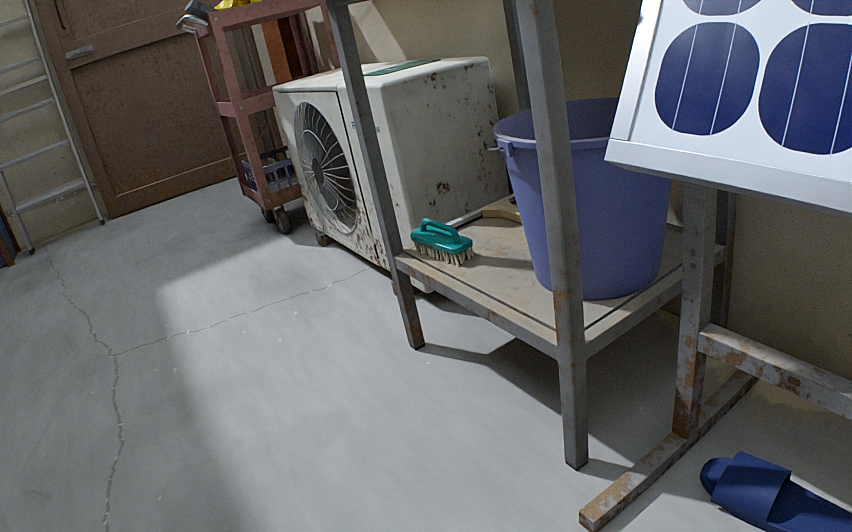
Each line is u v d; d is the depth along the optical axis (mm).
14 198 2716
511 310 804
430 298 1351
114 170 2819
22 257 2647
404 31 1511
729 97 362
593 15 947
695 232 604
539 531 701
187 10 1618
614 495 692
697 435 762
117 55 2611
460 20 1282
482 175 1266
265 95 1753
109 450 1024
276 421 1029
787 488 633
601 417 871
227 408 1094
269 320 1412
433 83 1125
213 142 2989
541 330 742
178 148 2922
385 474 857
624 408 877
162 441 1027
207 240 2133
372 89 1100
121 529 821
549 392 957
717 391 817
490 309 819
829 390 511
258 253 1874
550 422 889
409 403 1008
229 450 973
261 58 2922
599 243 721
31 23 2409
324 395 1079
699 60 384
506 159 767
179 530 807
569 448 771
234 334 1379
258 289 1602
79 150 2853
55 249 2612
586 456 779
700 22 384
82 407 1189
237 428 1029
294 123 1619
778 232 803
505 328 802
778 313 856
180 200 2891
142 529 816
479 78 1183
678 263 821
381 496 815
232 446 982
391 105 1090
